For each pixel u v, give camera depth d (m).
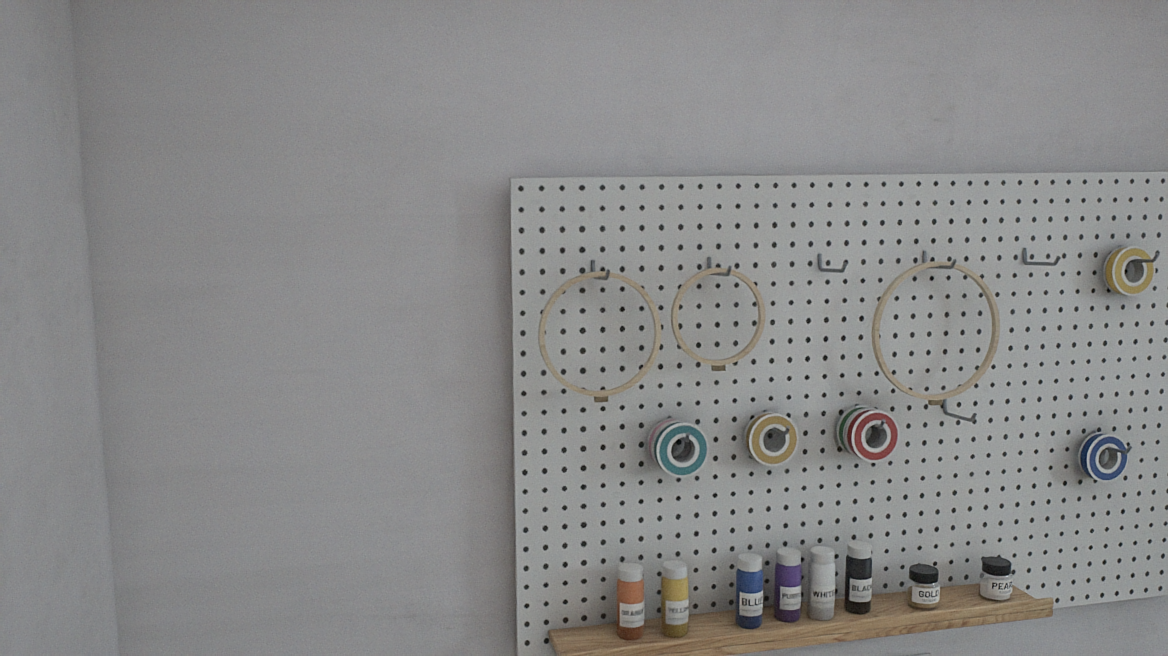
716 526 1.397
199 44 1.200
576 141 1.316
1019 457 1.490
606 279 1.245
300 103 1.234
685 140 1.348
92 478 1.174
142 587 1.273
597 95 1.314
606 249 1.307
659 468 1.366
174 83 1.200
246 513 1.288
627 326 1.328
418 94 1.264
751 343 1.324
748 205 1.342
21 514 0.894
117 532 1.257
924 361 1.433
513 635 1.392
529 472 1.326
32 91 0.989
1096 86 1.475
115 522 1.254
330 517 1.313
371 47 1.243
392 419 1.313
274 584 1.309
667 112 1.338
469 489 1.349
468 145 1.286
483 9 1.267
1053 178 1.438
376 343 1.295
